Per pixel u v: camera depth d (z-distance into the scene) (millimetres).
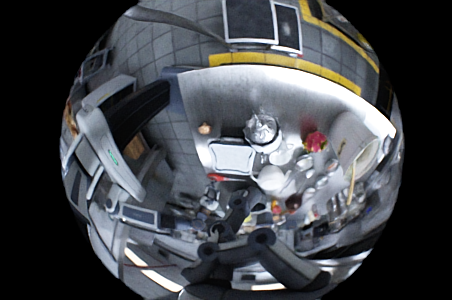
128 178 337
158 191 1620
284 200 779
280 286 1277
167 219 384
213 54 806
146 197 1307
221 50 773
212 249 50
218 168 484
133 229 848
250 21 292
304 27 408
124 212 293
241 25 318
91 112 111
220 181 676
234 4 208
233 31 351
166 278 1131
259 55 765
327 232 1990
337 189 631
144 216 338
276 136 274
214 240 64
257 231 57
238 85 303
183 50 766
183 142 1654
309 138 331
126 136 483
